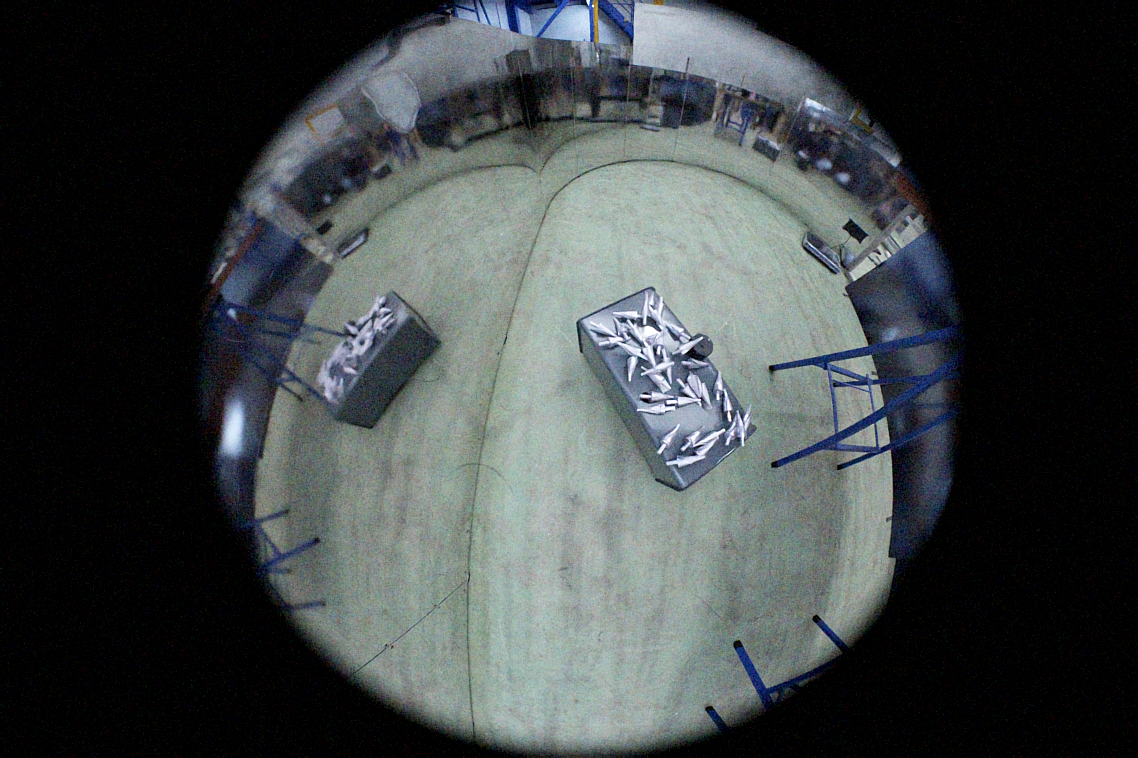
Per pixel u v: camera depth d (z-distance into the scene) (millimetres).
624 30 2254
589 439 767
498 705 309
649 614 512
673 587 548
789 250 1130
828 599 370
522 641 477
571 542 637
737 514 625
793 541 540
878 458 576
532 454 755
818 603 379
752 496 642
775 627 389
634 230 1169
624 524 653
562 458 746
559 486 711
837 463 624
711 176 1535
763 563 531
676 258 1072
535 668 421
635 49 928
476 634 479
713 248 1106
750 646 374
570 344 906
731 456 707
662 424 532
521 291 1027
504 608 536
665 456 504
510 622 512
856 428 342
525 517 674
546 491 706
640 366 591
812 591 417
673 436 501
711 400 546
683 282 1007
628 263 1064
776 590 468
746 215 1272
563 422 793
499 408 822
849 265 991
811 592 417
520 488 712
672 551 602
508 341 927
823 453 655
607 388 734
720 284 1000
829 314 921
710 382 564
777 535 565
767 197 1443
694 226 1187
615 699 337
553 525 662
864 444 624
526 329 944
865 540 433
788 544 540
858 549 428
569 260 1089
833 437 419
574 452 752
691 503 661
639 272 1038
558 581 583
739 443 497
